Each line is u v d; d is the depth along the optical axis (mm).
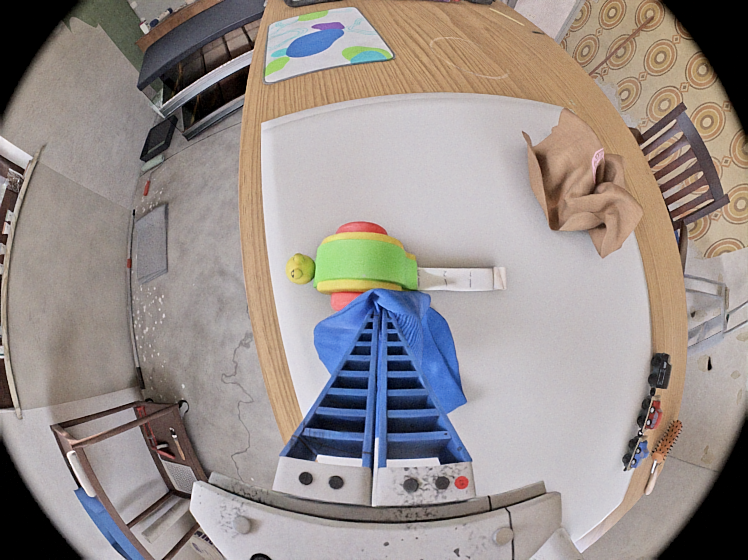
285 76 245
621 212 155
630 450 146
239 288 966
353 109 231
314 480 50
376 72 245
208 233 1007
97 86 418
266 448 854
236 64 792
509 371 188
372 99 235
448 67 249
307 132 226
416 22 278
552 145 194
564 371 186
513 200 214
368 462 56
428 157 220
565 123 170
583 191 175
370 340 117
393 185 215
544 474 166
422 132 226
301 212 211
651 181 233
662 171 392
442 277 199
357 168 218
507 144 225
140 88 530
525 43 284
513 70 256
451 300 199
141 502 426
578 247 206
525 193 215
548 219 192
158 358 910
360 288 138
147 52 509
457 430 181
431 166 219
